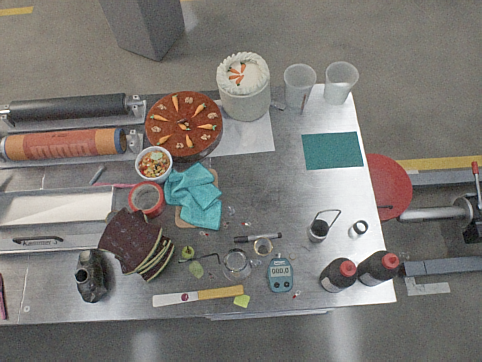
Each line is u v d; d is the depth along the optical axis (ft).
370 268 2.795
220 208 3.420
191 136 3.587
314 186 3.507
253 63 3.605
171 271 3.211
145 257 2.773
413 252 6.148
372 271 2.780
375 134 7.112
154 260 2.904
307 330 5.694
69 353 5.637
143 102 3.768
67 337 5.735
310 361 5.511
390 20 8.356
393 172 5.182
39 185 3.587
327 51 8.006
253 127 3.794
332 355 5.536
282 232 3.329
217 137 3.587
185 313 3.063
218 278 3.176
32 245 3.202
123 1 6.678
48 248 3.197
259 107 3.652
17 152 3.481
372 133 7.122
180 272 3.205
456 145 6.969
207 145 3.541
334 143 3.693
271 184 3.527
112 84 7.783
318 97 3.931
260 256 3.164
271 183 3.531
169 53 8.095
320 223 3.246
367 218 3.362
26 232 3.390
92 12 8.711
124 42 7.881
